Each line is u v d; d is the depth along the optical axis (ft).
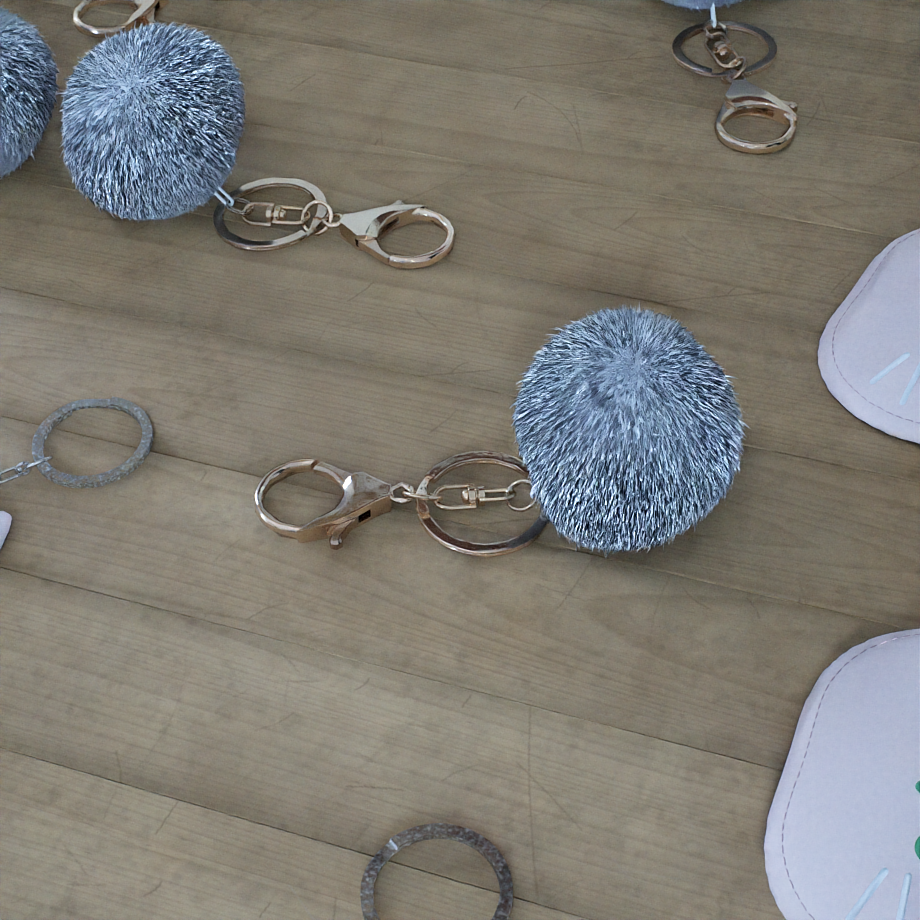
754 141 1.722
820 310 1.544
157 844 1.193
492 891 1.158
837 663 1.253
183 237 1.655
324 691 1.277
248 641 1.312
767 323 1.536
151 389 1.510
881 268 1.546
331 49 1.868
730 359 1.505
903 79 1.784
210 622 1.328
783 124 1.739
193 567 1.366
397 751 1.238
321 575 1.355
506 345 1.530
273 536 1.385
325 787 1.219
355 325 1.557
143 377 1.521
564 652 1.292
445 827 1.176
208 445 1.459
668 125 1.746
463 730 1.248
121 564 1.371
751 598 1.320
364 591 1.342
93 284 1.612
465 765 1.227
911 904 1.103
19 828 1.207
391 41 1.874
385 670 1.288
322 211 1.654
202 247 1.643
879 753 1.181
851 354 1.468
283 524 1.372
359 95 1.806
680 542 1.362
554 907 1.147
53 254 1.645
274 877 1.171
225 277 1.611
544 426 1.284
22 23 1.675
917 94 1.765
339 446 1.452
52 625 1.331
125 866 1.182
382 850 1.169
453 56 1.849
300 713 1.264
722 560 1.348
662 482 1.255
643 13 1.891
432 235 1.641
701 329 1.533
